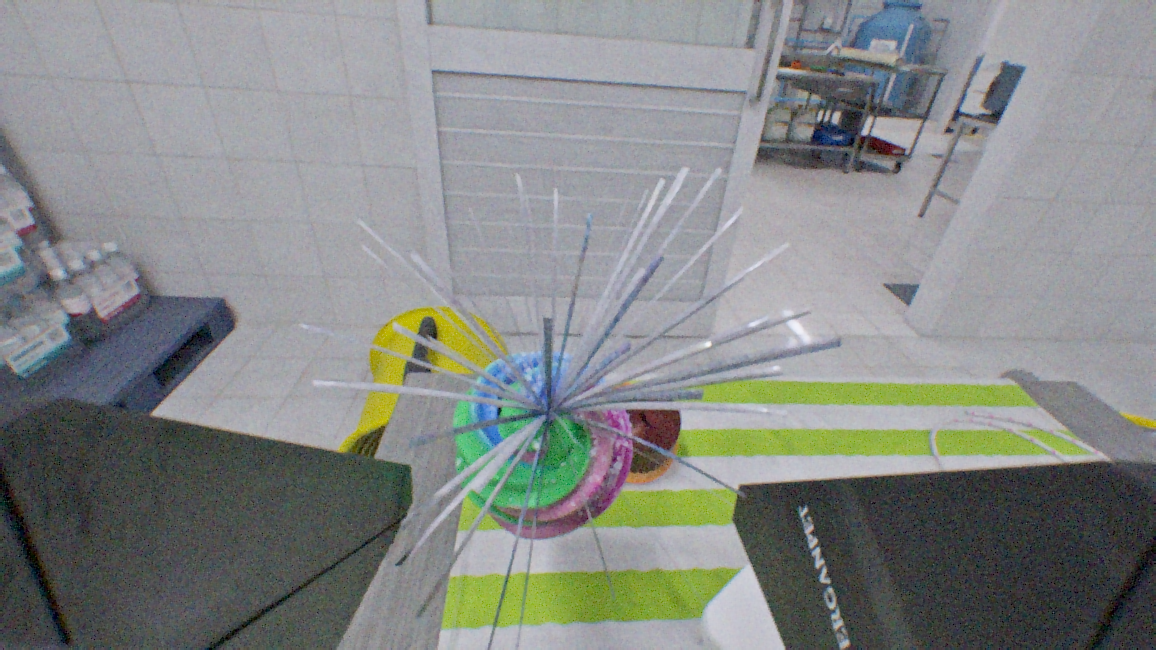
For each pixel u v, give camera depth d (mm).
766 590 103
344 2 1354
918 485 60
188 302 1723
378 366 1204
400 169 1607
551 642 268
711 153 1607
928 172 4785
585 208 1680
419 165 1553
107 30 1353
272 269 1767
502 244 1731
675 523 336
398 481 113
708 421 425
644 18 1423
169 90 1441
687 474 373
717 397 451
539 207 1667
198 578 52
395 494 111
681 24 1437
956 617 53
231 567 57
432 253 1718
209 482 53
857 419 440
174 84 1434
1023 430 443
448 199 1631
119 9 1329
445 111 1485
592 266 1802
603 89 1481
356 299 1855
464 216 1667
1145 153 1751
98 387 1340
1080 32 1518
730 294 2346
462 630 270
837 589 77
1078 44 1537
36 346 1308
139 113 1468
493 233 1707
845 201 3770
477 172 1590
